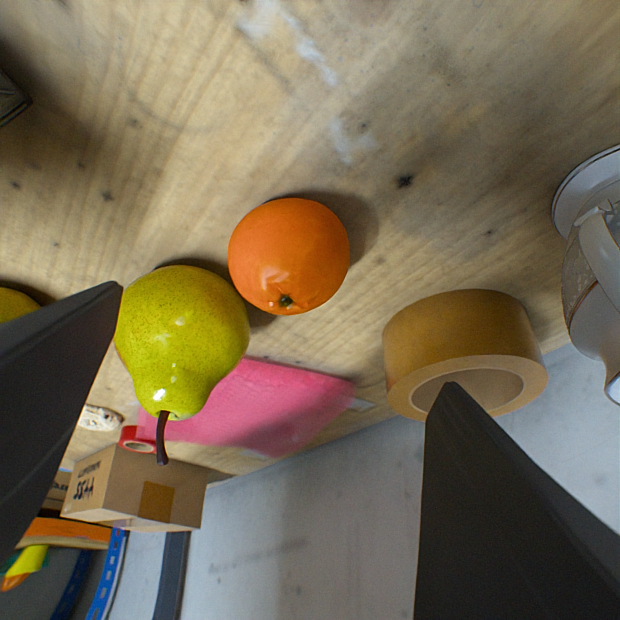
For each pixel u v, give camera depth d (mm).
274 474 585
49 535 943
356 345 299
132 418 433
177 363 193
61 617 1235
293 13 123
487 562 61
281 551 502
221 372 213
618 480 241
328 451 504
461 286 240
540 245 210
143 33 128
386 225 202
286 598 456
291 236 163
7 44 136
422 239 210
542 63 134
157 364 191
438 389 297
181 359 193
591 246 105
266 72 142
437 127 158
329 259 169
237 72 141
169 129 161
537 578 51
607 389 141
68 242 214
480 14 122
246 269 169
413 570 340
